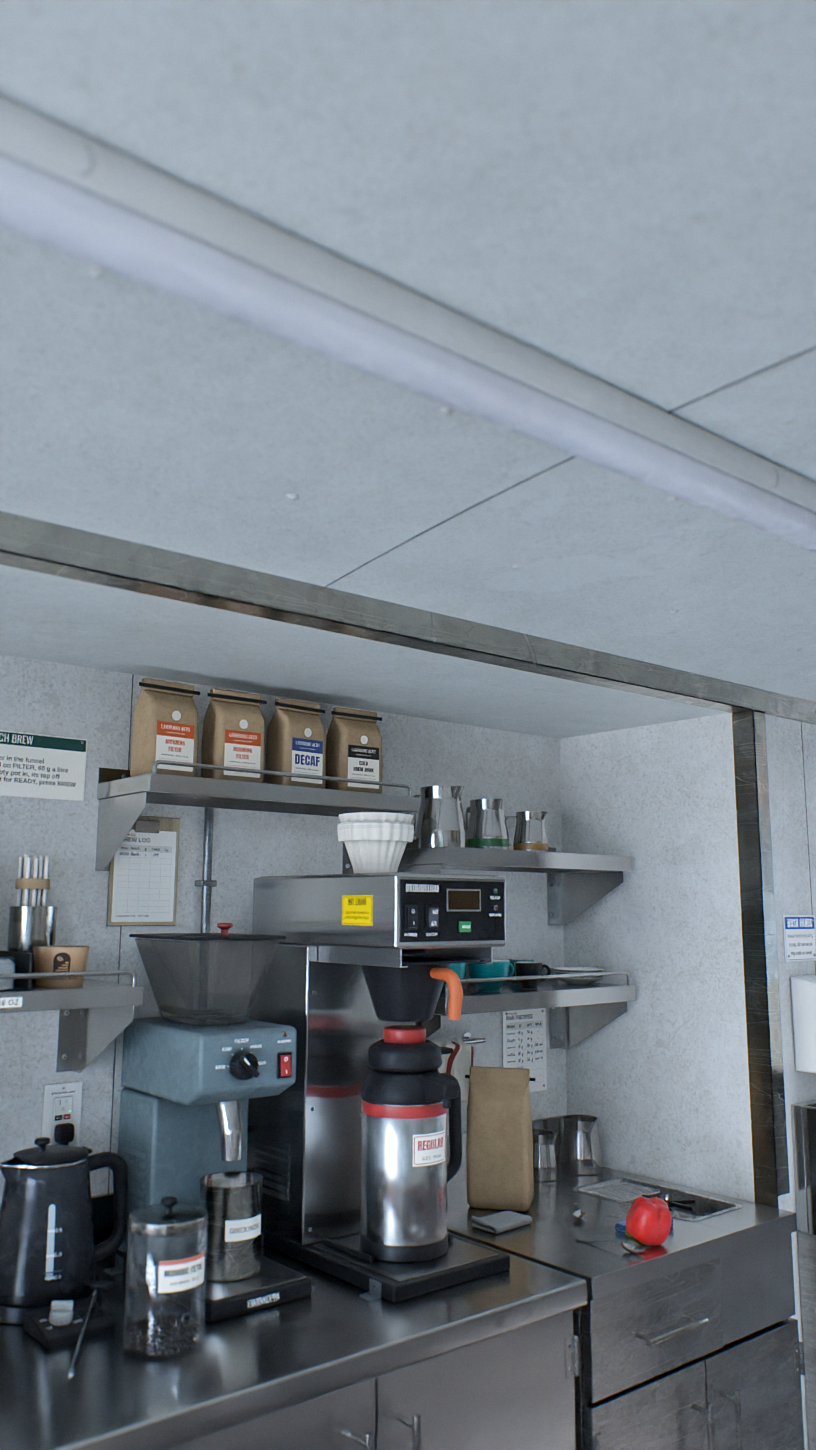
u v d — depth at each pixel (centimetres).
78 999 166.5
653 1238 194.2
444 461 129.0
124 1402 132.6
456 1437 159.1
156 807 206.5
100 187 76.3
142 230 78.4
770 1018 228.3
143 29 67.5
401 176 81.0
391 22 67.0
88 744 199.4
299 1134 189.8
